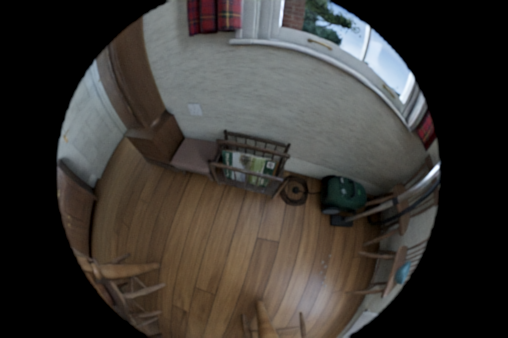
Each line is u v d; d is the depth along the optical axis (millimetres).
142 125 471
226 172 734
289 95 419
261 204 780
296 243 658
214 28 141
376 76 152
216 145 745
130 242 541
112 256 390
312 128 530
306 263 585
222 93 482
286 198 803
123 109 333
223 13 82
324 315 291
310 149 662
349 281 440
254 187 746
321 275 526
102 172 789
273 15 123
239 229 699
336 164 691
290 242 662
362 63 153
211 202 772
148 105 436
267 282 534
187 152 713
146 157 819
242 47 265
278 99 452
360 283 385
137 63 199
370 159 513
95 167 638
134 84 271
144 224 642
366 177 668
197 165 670
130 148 992
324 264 567
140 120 433
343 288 417
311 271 552
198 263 573
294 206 777
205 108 583
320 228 699
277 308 417
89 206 431
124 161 901
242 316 364
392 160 399
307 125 525
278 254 626
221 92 478
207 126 713
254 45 252
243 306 432
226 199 787
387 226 515
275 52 264
